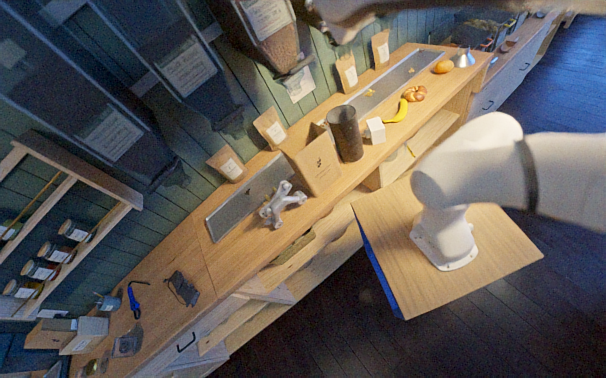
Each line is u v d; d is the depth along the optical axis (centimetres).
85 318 73.8
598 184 14.8
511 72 117.2
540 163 19.5
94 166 60.5
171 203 87.6
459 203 30.6
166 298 75.1
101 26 42.8
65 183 52.0
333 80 98.2
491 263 49.0
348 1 17.7
